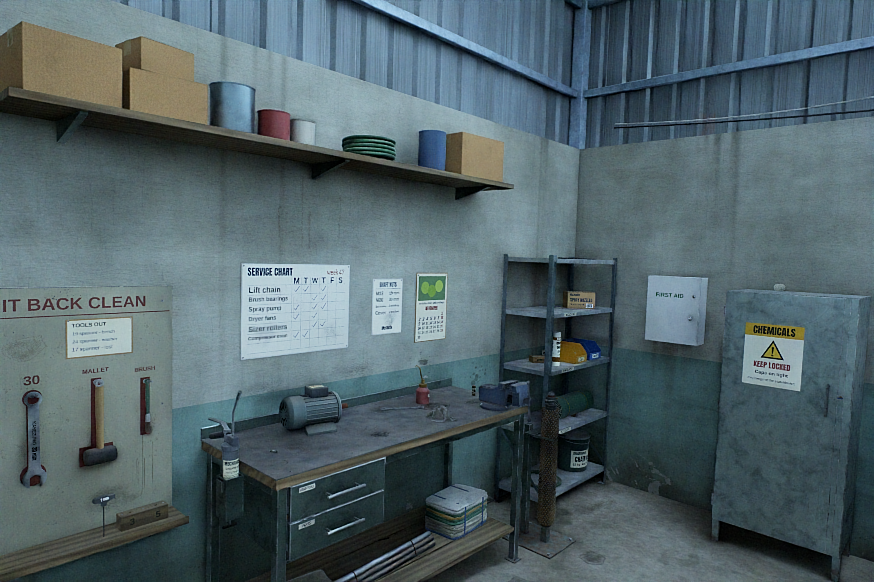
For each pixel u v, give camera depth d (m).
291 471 2.116
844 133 3.418
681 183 4.068
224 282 2.481
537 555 3.324
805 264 3.570
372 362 3.136
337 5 2.964
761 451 3.361
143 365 2.220
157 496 2.293
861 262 3.379
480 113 3.869
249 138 2.209
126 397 2.182
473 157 3.238
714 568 3.246
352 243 2.978
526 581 3.052
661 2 4.263
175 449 2.374
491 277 3.865
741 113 3.913
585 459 4.319
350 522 2.314
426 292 3.400
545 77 4.281
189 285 2.370
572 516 3.844
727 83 3.967
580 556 3.328
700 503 4.035
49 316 1.981
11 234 1.920
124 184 2.163
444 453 3.585
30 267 1.965
